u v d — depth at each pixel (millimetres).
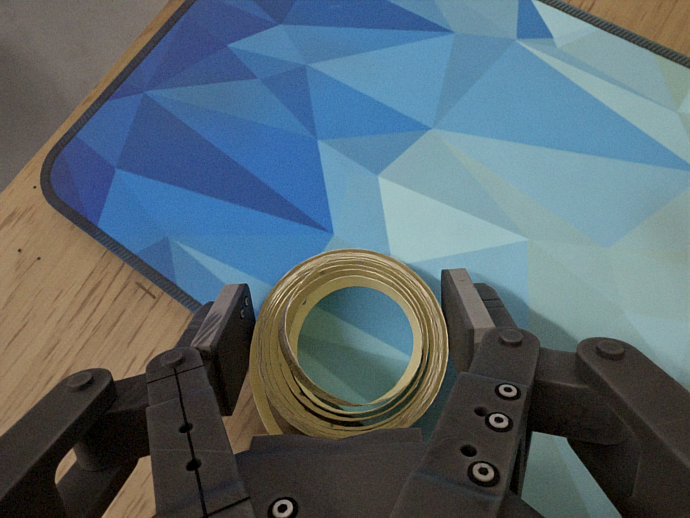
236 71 191
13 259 180
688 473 73
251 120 185
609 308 154
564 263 159
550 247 161
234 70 192
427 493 63
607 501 140
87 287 175
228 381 124
